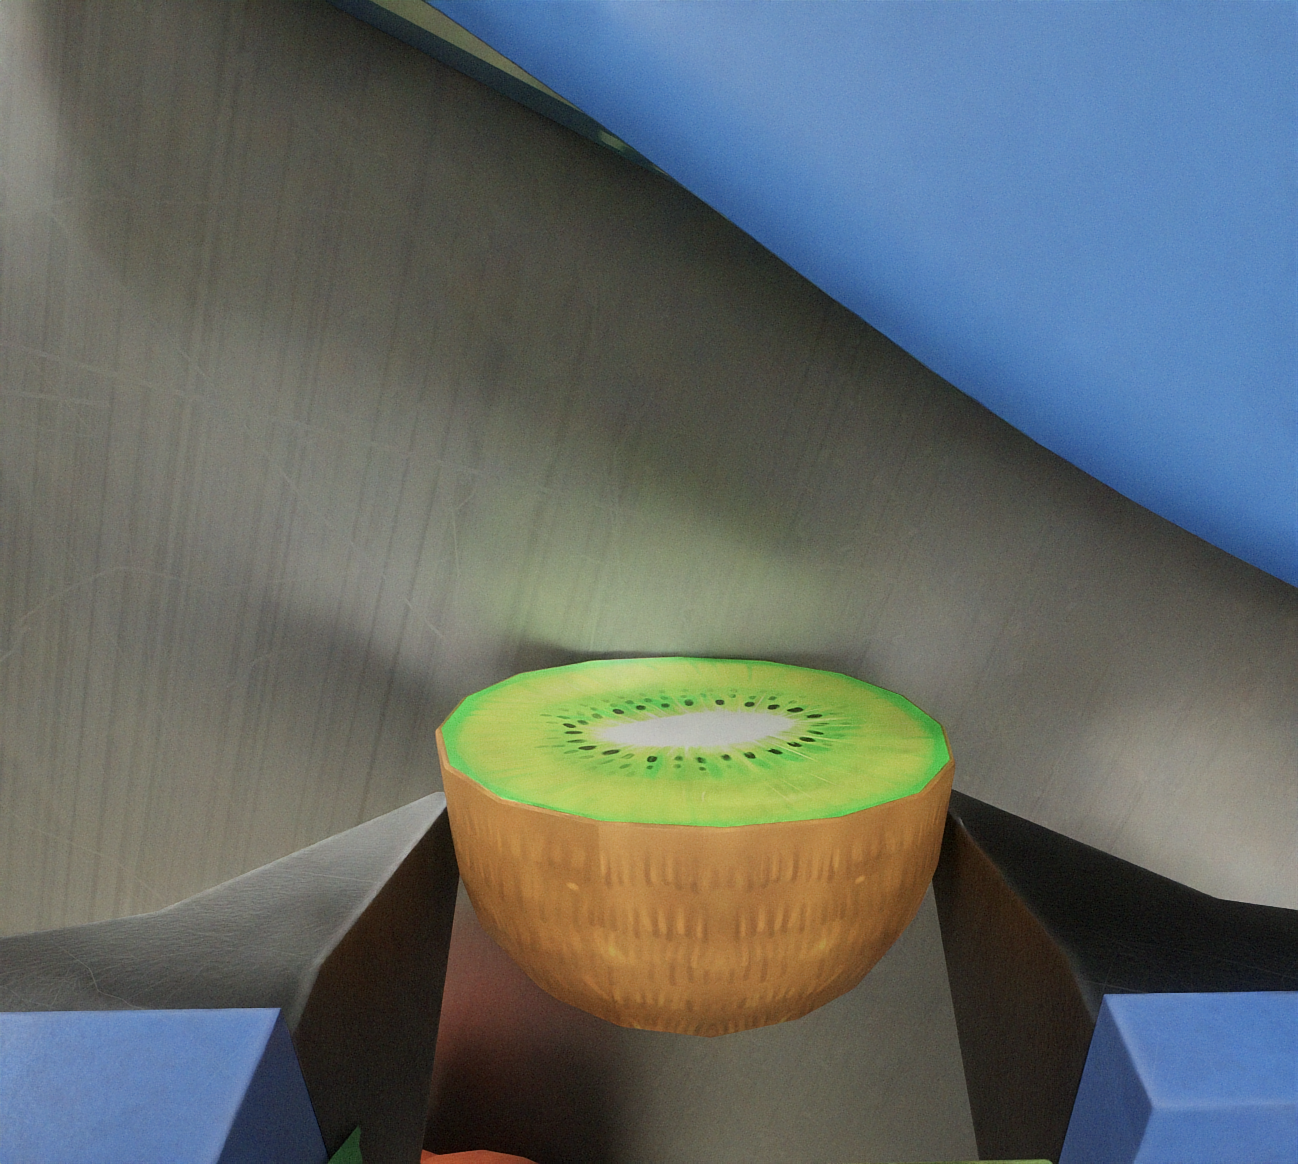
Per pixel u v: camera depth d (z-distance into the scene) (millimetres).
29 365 125
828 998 125
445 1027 174
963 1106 193
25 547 134
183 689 144
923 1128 194
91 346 125
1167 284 70
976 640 152
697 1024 121
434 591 141
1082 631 153
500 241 124
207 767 150
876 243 67
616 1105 185
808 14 61
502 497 137
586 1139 188
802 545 143
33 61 112
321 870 105
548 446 134
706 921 108
